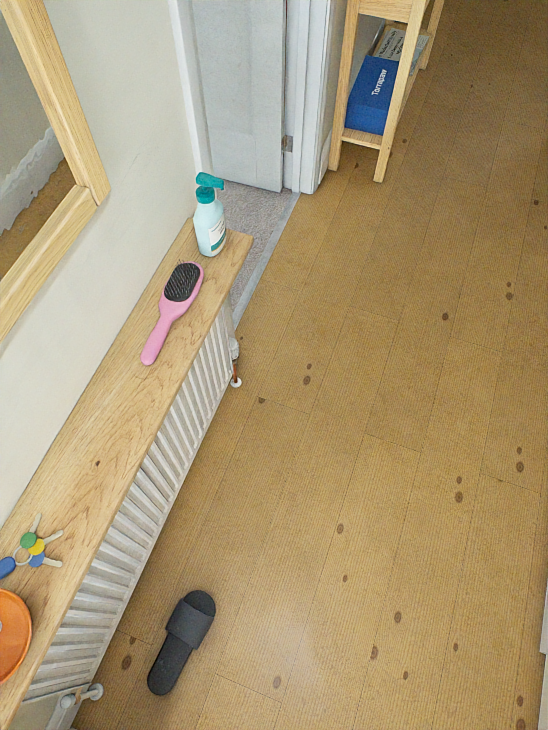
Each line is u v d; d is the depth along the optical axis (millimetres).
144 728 1326
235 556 1522
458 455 1667
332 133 2111
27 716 1090
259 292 1966
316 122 1894
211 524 1564
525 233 2105
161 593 1475
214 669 1387
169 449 1243
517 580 1492
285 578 1494
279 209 2165
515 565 1511
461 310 1929
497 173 2266
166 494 1358
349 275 2005
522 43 2717
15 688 675
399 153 2325
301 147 2001
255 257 2045
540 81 2568
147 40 738
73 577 739
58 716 1235
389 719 1336
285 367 1816
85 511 782
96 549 763
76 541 762
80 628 1053
